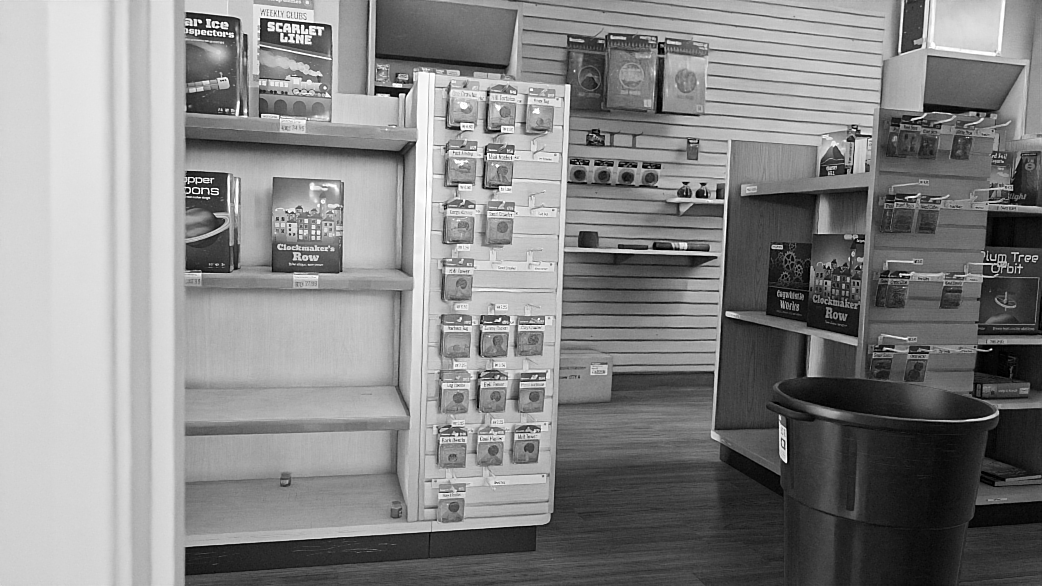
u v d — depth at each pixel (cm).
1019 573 220.7
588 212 445.7
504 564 214.5
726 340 321.7
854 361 299.7
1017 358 271.9
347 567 209.1
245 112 211.9
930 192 236.7
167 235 41.9
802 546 180.4
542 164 211.9
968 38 464.6
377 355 247.6
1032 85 514.4
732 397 324.7
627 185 444.7
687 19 450.6
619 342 457.4
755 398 327.5
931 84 469.0
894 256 235.4
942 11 458.1
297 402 220.2
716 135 461.4
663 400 438.7
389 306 247.2
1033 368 277.8
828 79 476.7
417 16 385.9
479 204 209.2
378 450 250.3
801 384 203.7
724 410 324.3
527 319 209.1
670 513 258.9
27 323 35.4
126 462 38.3
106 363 36.7
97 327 36.4
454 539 217.8
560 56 433.8
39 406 35.8
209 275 192.0
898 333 238.2
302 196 207.3
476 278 210.1
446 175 201.3
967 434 163.6
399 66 408.3
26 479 36.0
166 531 43.2
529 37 428.5
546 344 217.9
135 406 39.2
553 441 219.4
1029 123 516.1
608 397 427.4
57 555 36.6
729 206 316.5
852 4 478.8
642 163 451.3
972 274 242.8
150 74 41.0
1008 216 284.2
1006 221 289.8
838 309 254.2
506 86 196.5
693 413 408.6
